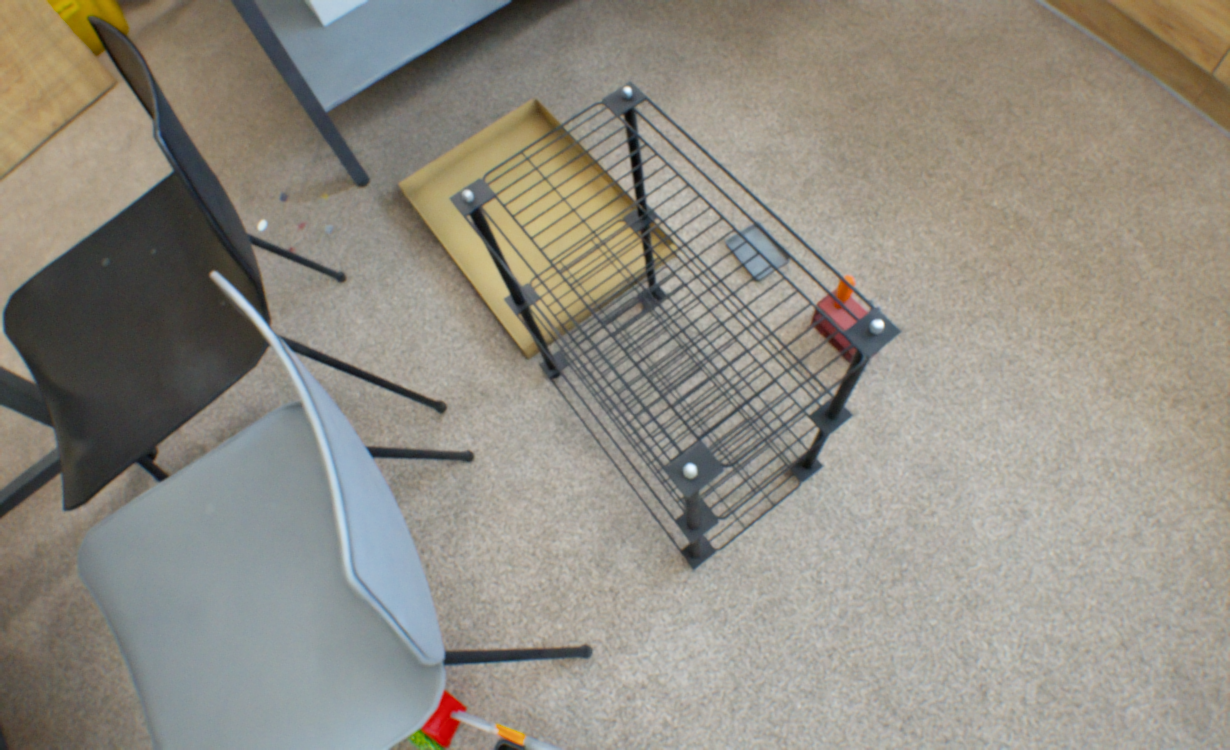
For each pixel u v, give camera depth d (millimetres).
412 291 1556
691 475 704
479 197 902
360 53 1580
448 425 1407
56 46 1830
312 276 1610
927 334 1360
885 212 1489
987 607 1139
